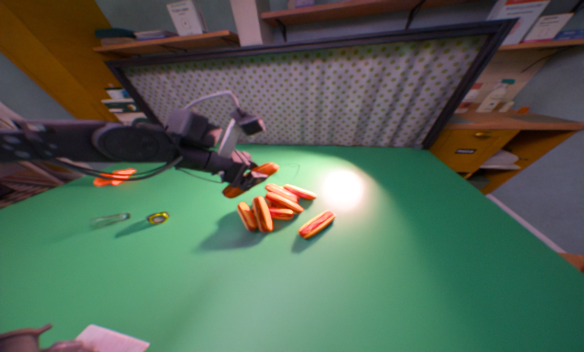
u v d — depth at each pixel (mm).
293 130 1076
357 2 906
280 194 581
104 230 534
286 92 904
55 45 1147
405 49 684
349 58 743
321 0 1073
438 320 300
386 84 795
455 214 519
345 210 559
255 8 970
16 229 558
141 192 718
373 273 377
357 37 645
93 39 1319
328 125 997
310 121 1009
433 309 315
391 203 577
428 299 329
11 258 460
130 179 214
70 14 1193
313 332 295
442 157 1167
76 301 357
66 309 345
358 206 572
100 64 1374
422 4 911
